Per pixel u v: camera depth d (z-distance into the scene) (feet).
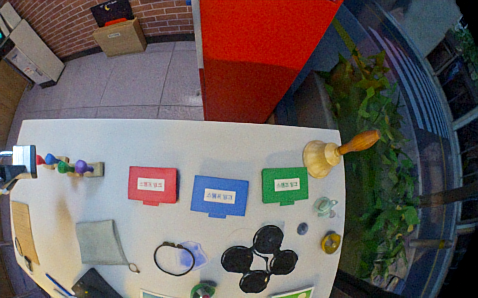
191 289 0.683
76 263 0.674
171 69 4.196
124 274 0.694
